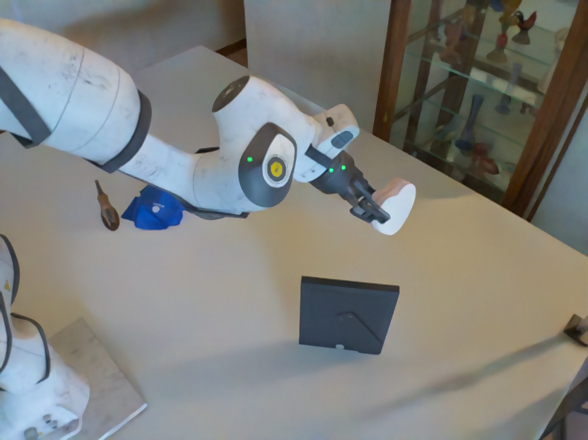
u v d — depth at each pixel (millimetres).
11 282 666
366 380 909
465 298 1041
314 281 807
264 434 835
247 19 2269
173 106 1604
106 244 1161
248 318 1011
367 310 840
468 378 906
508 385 892
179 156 636
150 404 873
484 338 968
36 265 1113
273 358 944
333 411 865
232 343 969
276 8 2085
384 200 785
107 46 2868
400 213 834
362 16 1775
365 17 1768
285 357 946
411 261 1119
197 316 1015
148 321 1005
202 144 1448
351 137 655
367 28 1790
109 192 1297
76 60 424
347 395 887
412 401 876
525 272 1090
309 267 1109
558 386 885
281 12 2077
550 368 913
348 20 1835
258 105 593
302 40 2081
